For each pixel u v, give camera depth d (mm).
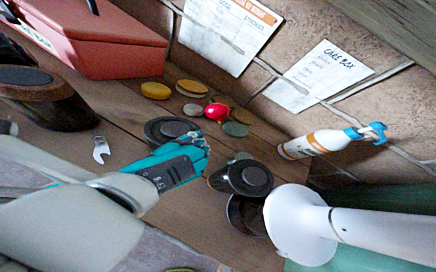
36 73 164
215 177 240
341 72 327
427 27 136
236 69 436
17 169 747
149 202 74
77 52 264
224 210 270
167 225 220
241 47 380
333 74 337
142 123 316
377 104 350
